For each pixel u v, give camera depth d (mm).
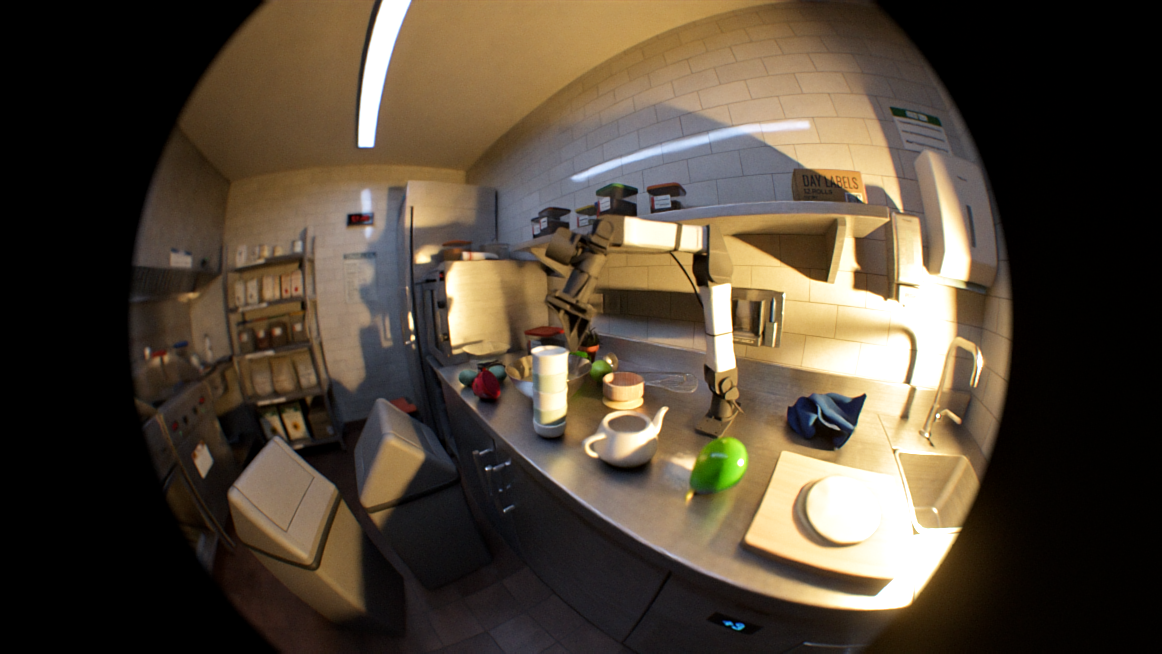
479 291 1135
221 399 639
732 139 607
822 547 126
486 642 382
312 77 383
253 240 897
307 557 192
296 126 632
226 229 627
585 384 856
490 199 1736
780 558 153
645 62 728
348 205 1523
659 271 927
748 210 444
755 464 369
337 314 1597
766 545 181
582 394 779
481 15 490
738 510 276
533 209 1458
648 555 256
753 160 578
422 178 1950
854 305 421
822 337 512
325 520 351
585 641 423
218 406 593
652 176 871
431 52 639
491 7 454
